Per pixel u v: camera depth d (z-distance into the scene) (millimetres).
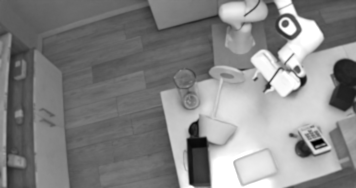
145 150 2379
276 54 2553
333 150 1305
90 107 2606
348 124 1185
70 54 2876
